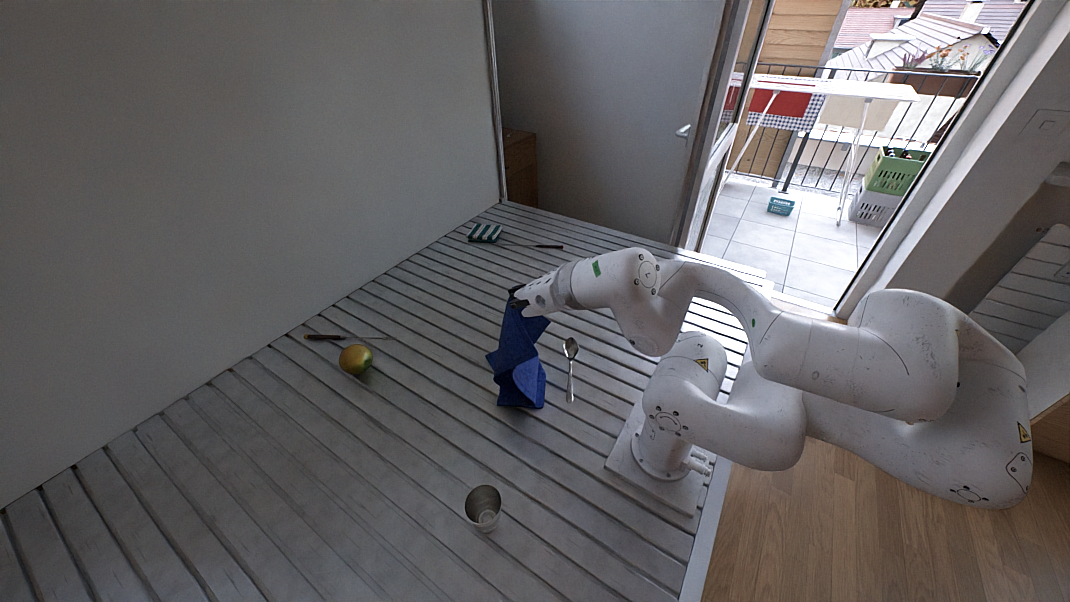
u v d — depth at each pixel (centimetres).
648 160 203.0
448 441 80.4
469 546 64.6
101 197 68.0
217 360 93.1
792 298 224.1
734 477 142.3
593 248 139.6
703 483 72.8
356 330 106.5
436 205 139.1
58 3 57.8
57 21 58.2
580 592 59.5
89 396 75.3
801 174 375.2
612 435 80.9
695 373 52.3
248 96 81.4
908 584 116.2
